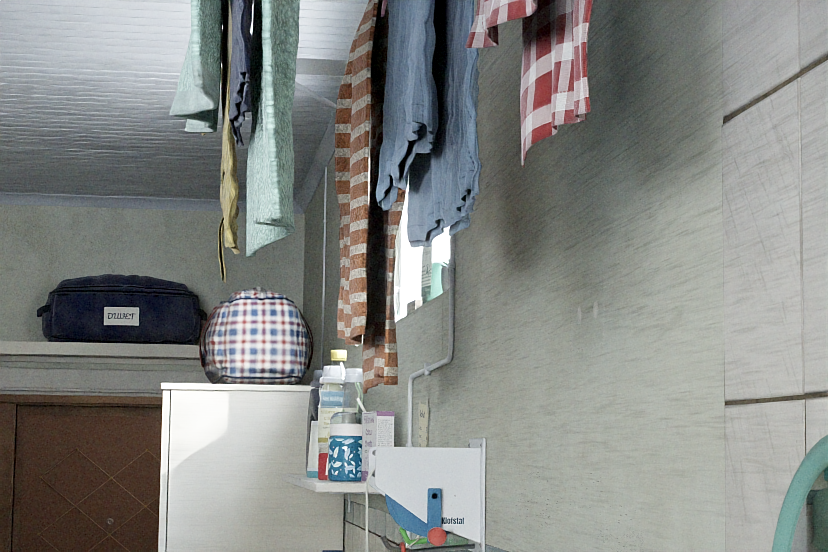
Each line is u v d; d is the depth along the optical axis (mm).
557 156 1731
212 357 4151
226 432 3976
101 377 5624
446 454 2106
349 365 3981
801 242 1027
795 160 1038
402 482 2095
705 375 1210
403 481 2095
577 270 1626
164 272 5705
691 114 1263
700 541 1212
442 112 1494
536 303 1820
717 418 1180
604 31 1546
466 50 1364
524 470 1859
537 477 1789
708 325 1207
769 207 1084
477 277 2205
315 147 4712
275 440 3989
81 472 7496
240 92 1302
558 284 1710
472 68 1336
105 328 5420
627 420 1424
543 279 1786
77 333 5428
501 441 2002
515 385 1925
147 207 5714
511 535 1922
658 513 1322
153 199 5695
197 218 5739
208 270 5726
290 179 925
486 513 2090
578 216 1628
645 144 1391
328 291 4668
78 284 5461
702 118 1235
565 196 1688
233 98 1397
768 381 1078
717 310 1187
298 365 4168
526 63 1127
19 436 7483
